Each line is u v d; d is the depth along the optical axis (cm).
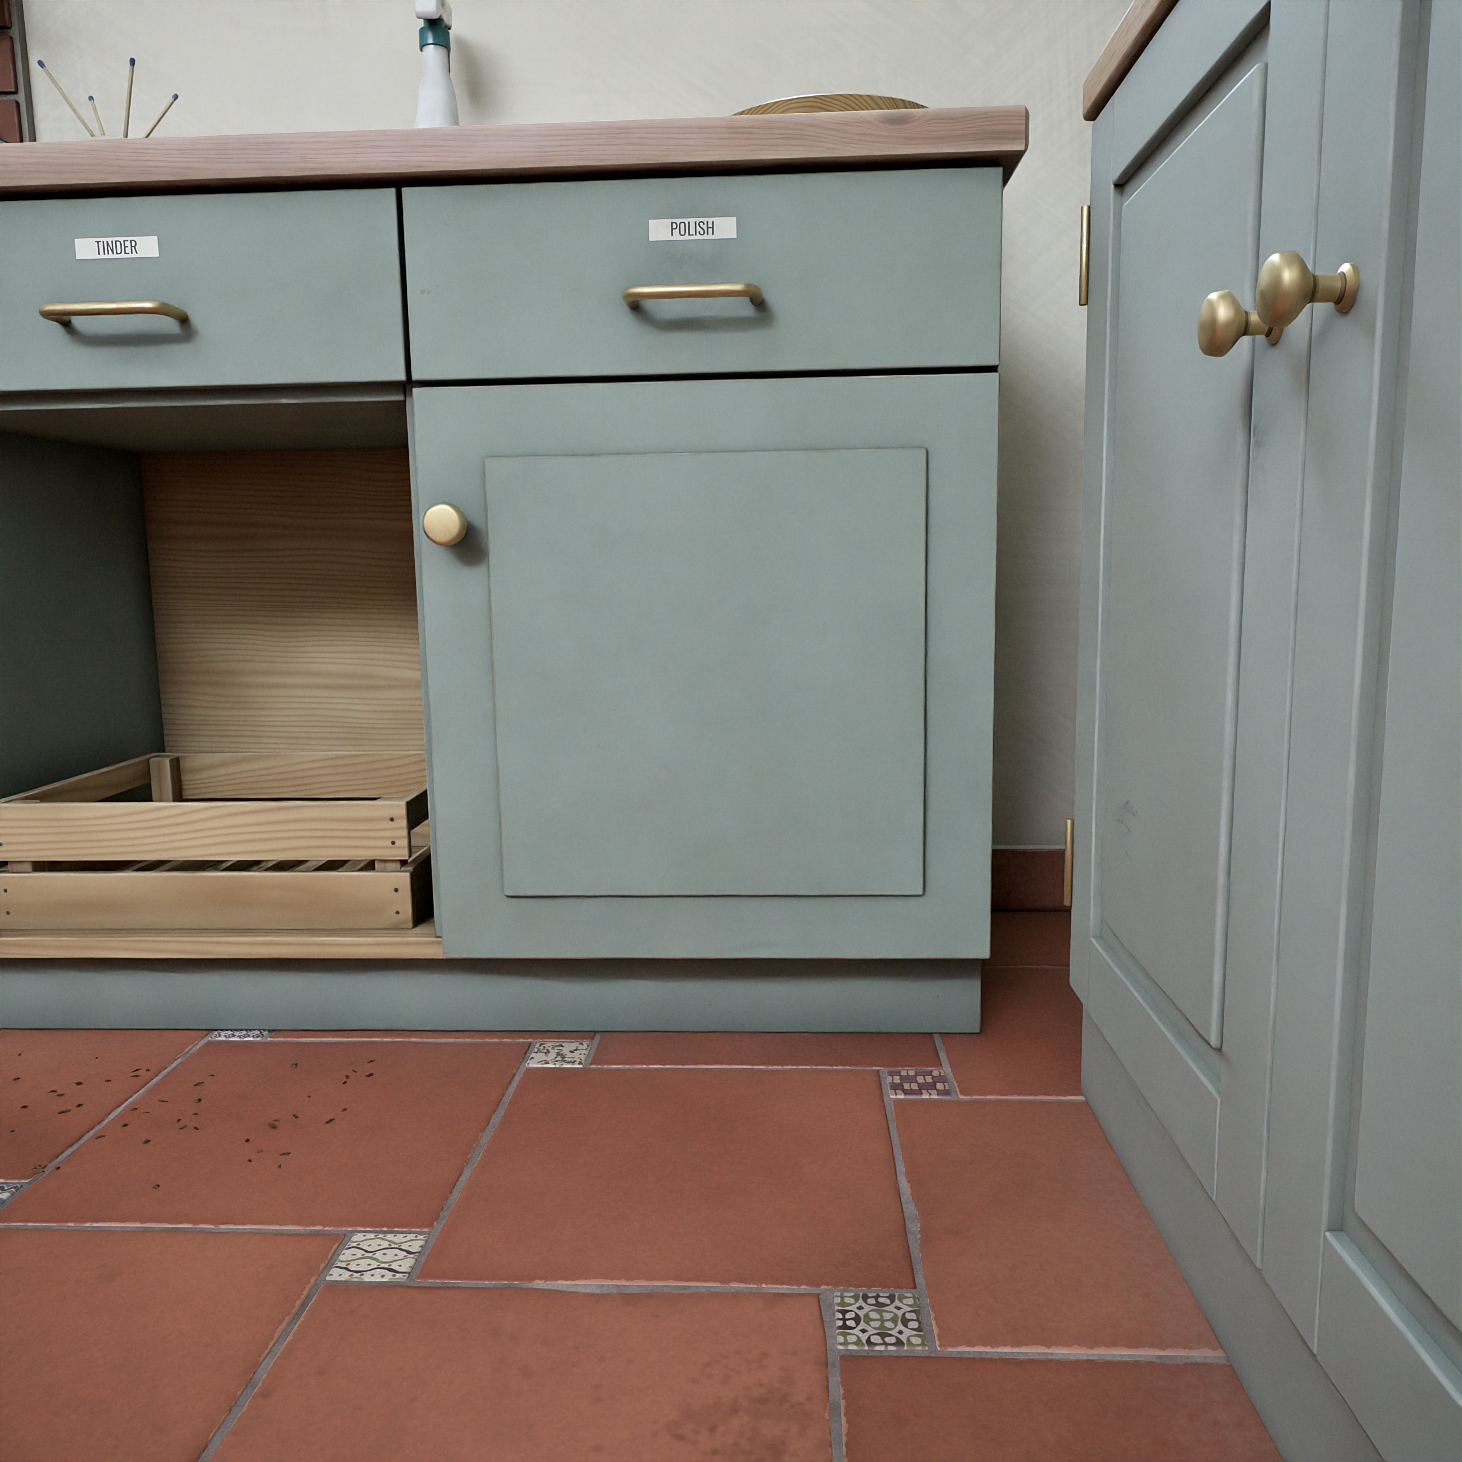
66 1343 67.9
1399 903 43.9
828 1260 74.7
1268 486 55.1
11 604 118.6
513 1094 98.8
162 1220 80.6
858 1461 58.0
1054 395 138.2
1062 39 132.6
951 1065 103.1
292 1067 105.0
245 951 108.0
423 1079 102.0
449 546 99.6
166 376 98.8
